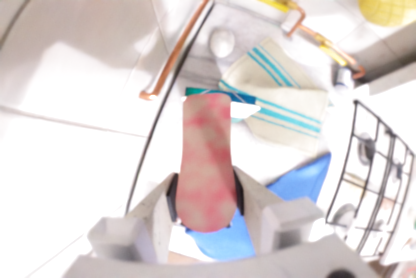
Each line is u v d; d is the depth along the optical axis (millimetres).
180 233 324
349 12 219
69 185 126
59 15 56
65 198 122
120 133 214
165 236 64
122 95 183
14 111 53
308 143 350
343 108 364
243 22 352
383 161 429
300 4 271
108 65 132
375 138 386
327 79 363
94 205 187
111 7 95
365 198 416
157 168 326
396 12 118
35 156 78
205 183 90
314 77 360
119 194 274
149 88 254
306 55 361
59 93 87
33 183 78
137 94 221
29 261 64
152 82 256
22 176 67
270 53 352
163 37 220
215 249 321
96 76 122
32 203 77
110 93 156
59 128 98
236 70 344
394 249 377
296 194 341
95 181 179
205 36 344
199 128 106
